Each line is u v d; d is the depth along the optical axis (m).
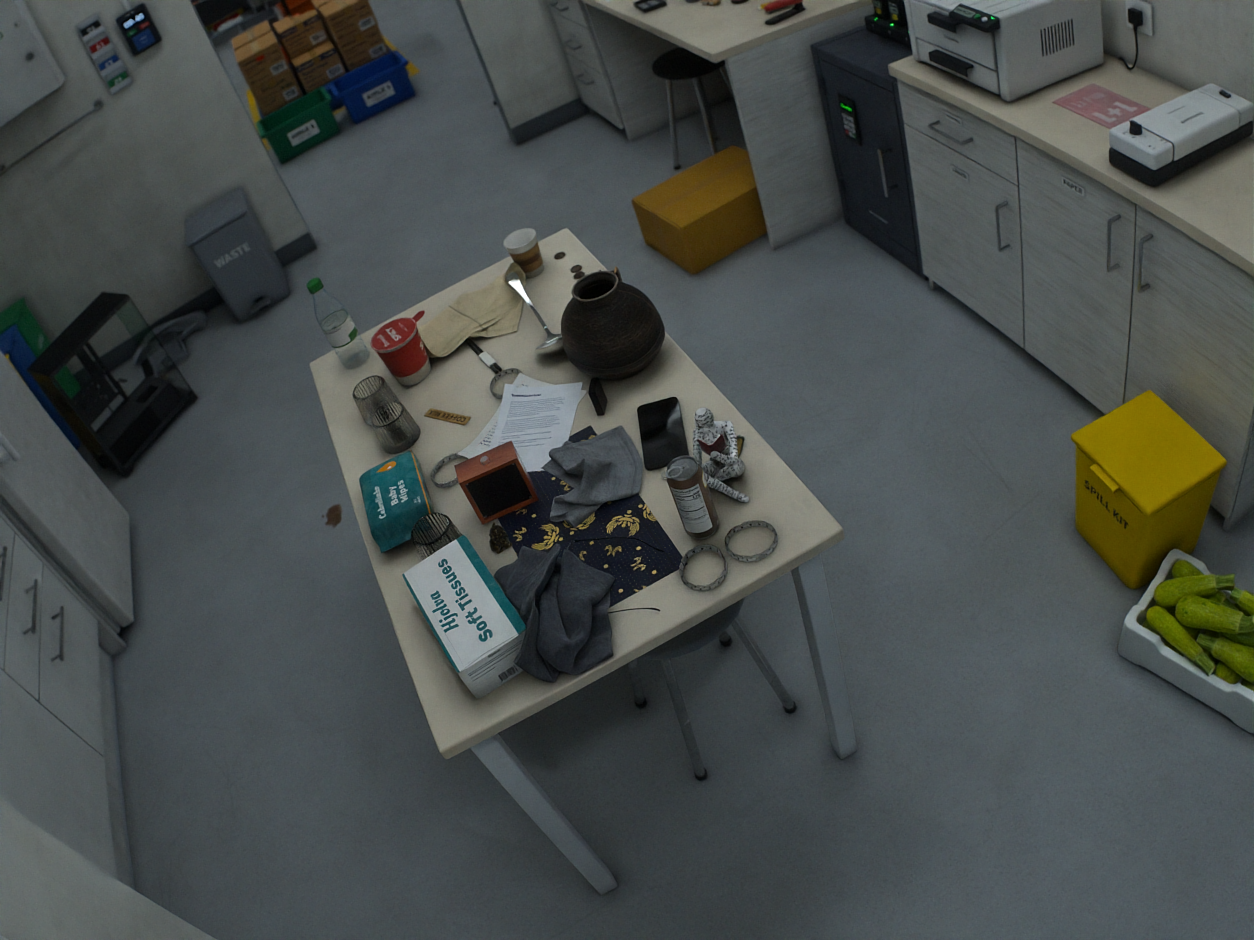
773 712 2.026
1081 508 2.015
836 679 1.692
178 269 3.887
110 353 3.955
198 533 2.996
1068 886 1.574
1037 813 1.693
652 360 1.721
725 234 3.125
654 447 1.593
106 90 3.286
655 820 1.930
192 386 3.649
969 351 2.578
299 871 2.052
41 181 3.367
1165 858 1.537
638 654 1.362
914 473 2.350
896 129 2.509
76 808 1.966
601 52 3.652
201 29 3.322
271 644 2.567
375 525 1.593
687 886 1.811
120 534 2.951
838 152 2.901
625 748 2.067
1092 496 1.936
